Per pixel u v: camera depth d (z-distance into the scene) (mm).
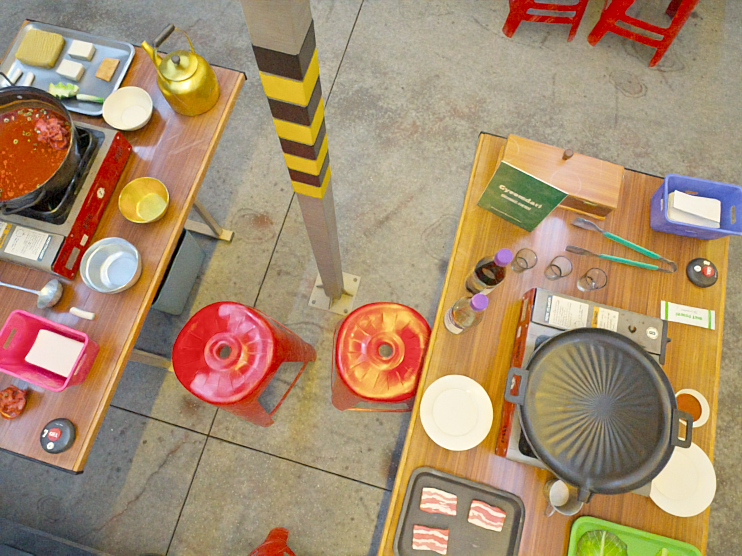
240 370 1294
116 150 1091
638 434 856
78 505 1610
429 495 941
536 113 2063
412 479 942
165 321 1790
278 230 1897
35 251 989
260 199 1934
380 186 1956
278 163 1980
